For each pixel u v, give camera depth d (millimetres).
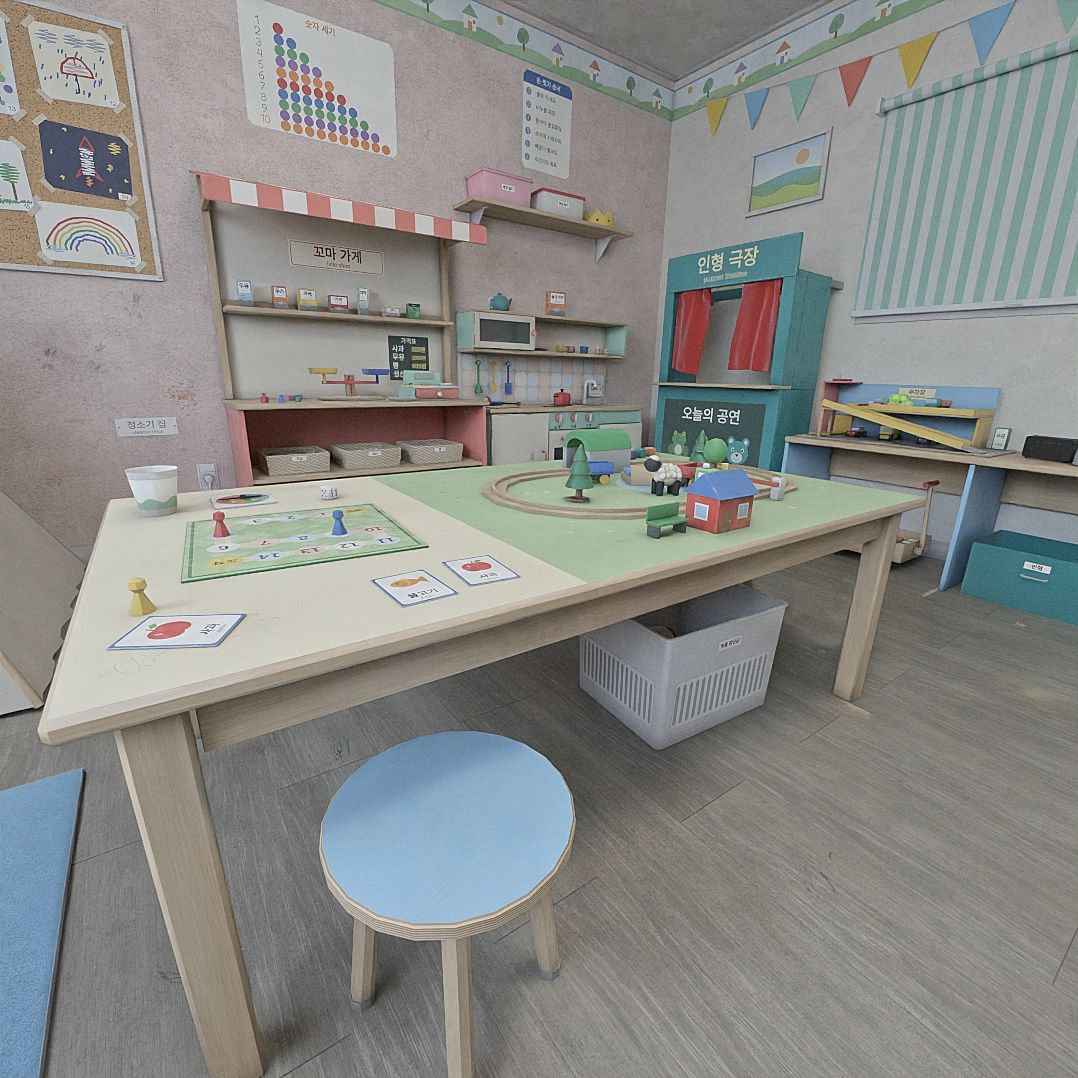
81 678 405
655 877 813
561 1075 573
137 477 831
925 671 1415
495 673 1370
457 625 523
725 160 2868
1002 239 1984
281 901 760
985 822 920
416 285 2479
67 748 1055
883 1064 583
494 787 607
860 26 2252
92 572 619
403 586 595
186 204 1954
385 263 2377
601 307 3149
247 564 648
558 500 1033
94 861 811
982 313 2079
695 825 911
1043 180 1864
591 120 2804
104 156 1783
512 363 2877
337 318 2242
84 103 1721
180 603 542
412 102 2297
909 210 2213
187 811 448
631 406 3010
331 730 1136
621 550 740
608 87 2810
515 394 2937
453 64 2351
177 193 1931
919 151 2152
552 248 2867
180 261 1988
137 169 1842
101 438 1987
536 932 645
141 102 1810
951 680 1373
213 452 2210
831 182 2456
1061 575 1714
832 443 2209
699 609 1406
